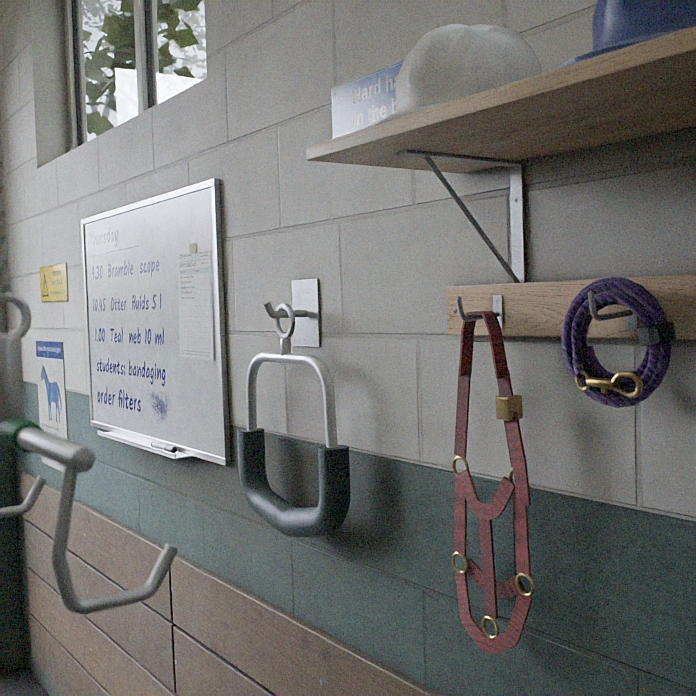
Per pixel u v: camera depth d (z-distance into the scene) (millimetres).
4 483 3840
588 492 1200
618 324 1121
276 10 1804
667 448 1091
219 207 2058
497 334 1253
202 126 2119
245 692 2057
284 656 1890
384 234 1546
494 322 1257
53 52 3331
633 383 1068
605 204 1148
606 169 1143
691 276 1030
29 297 3498
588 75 795
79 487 3097
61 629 3325
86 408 2979
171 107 2262
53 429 3311
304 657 1820
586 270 1181
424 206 1452
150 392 2460
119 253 2599
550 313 1215
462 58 1049
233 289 2033
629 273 1123
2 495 3836
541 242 1244
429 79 1065
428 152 1155
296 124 1765
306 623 1834
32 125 3329
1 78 3678
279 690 1918
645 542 1126
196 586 2254
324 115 1680
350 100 1600
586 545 1208
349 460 1623
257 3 1867
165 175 2318
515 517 1253
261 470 1874
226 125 2016
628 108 923
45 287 3290
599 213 1157
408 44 1461
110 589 2819
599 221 1158
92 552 2950
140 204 2430
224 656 2140
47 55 3318
